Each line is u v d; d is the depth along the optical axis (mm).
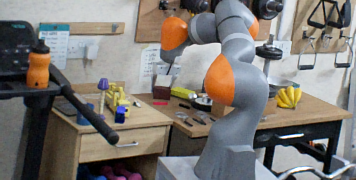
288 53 4139
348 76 4577
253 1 3882
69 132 2989
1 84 2658
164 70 3498
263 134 3473
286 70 4225
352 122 4535
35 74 2660
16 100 3230
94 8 3353
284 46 4105
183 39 3431
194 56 3784
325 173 3855
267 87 2829
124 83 3490
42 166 3178
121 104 3149
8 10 3101
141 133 3138
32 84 2667
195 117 3356
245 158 2793
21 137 3292
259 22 3976
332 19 4326
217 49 3866
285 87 3916
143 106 3326
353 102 4525
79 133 2932
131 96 3439
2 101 3190
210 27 3255
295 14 4148
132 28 3507
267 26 4019
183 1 3613
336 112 3781
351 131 4542
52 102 2889
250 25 3158
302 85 4340
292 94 3706
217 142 2835
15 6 3116
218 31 3096
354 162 3785
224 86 2773
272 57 3468
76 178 3254
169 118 3224
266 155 4192
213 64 2849
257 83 2794
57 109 3099
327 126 3746
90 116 2605
